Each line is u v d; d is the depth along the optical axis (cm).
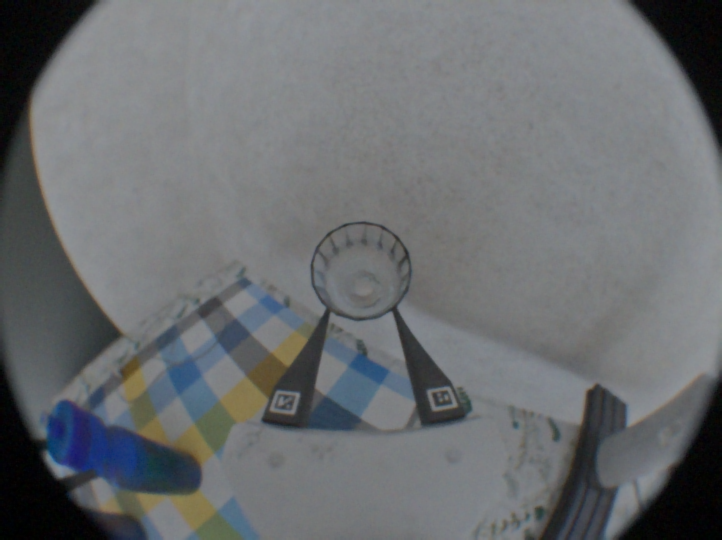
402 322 15.2
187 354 27.0
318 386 26.8
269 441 5.5
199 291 41.1
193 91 52.2
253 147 47.7
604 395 14.9
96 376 14.1
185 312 35.0
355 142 32.3
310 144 37.5
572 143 14.3
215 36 30.4
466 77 17.8
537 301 27.1
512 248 26.5
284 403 7.8
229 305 38.6
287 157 42.8
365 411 24.0
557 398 30.9
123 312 61.4
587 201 16.2
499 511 9.2
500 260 28.5
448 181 27.6
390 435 6.2
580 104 10.7
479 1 9.1
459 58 16.6
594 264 18.4
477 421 6.2
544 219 21.5
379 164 32.3
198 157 74.9
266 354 30.4
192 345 28.8
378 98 25.9
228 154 56.9
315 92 30.2
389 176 32.5
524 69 12.8
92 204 36.1
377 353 32.4
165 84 43.5
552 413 33.3
